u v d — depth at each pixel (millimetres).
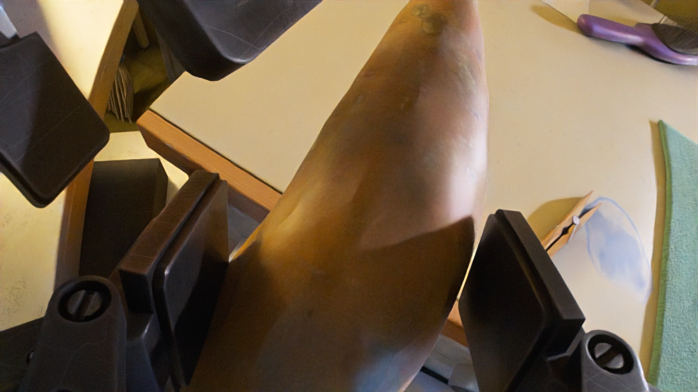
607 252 249
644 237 261
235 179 233
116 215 854
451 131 90
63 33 403
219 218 87
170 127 241
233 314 81
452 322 217
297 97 264
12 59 77
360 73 104
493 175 261
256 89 262
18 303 272
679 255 254
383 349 76
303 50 283
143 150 1044
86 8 426
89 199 858
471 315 93
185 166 248
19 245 293
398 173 84
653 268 251
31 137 80
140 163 919
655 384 206
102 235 828
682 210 275
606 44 364
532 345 61
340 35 295
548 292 63
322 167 90
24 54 80
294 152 246
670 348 219
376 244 81
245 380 73
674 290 240
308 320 75
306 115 259
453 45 96
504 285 78
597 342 58
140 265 56
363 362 75
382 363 76
